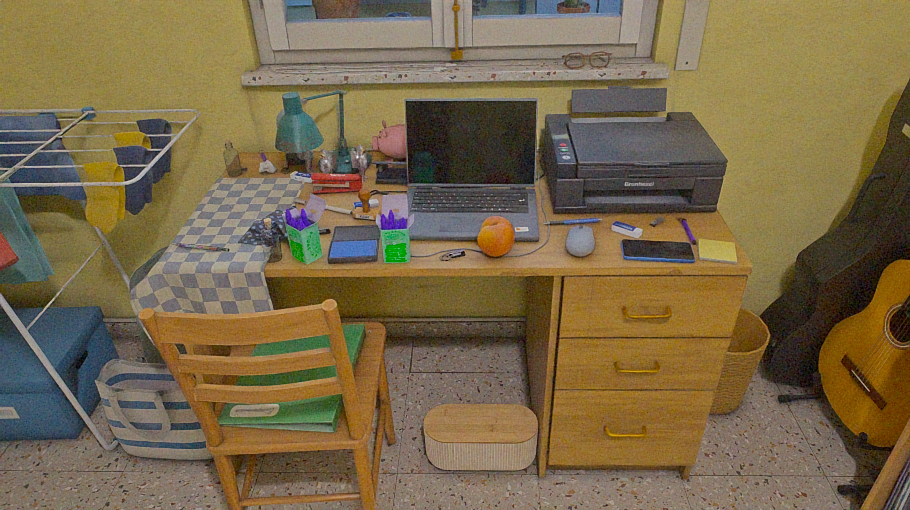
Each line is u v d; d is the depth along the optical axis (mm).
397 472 1824
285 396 1236
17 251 1790
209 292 1420
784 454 1839
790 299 1929
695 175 1478
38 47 1758
